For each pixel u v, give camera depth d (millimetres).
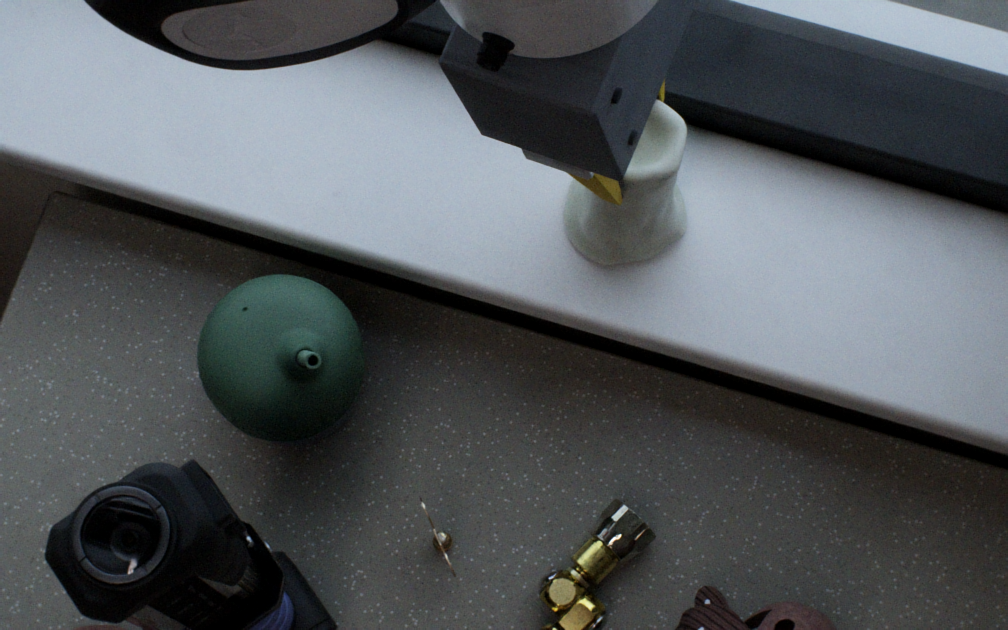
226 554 705
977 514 1004
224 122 997
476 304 1089
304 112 997
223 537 694
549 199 980
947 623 989
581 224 951
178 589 715
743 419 1021
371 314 1043
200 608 768
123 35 1012
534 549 1006
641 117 743
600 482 1015
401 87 999
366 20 578
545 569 1003
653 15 706
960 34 1023
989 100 959
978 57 1019
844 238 970
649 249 956
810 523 1005
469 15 638
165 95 1002
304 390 945
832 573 998
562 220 977
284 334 949
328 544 1010
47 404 1035
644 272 968
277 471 1021
